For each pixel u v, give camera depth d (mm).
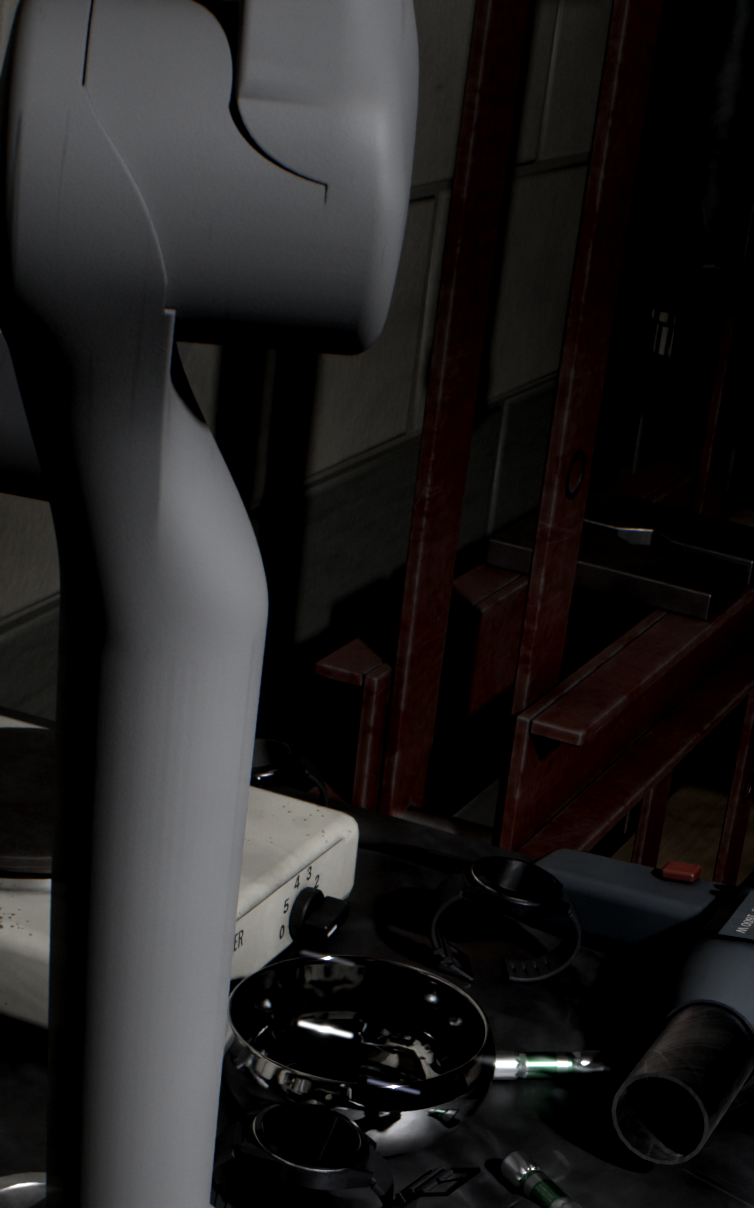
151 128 368
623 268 2307
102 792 483
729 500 2504
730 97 1430
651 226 1491
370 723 1376
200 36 372
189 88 369
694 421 2740
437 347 1267
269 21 371
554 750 1403
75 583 449
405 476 1945
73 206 370
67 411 413
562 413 1260
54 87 363
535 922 1138
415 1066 988
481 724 1568
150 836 490
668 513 1698
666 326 1537
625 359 2409
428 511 1321
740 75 1423
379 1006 994
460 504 1366
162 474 424
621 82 1166
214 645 458
